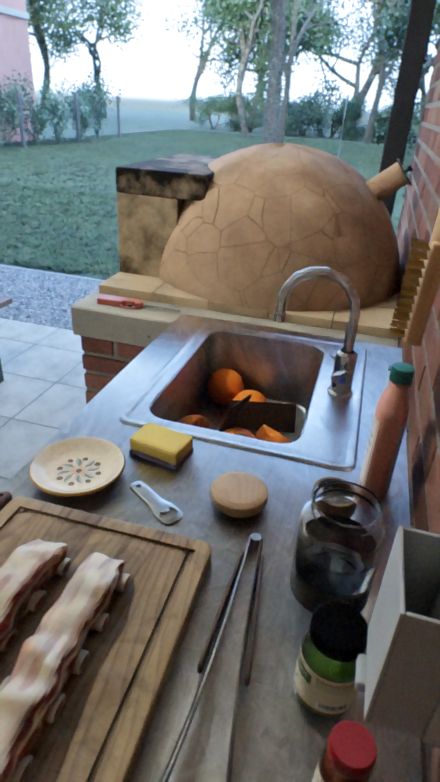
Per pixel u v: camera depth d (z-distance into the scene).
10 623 0.534
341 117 27.765
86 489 0.779
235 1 22.229
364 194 1.664
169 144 18.132
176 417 1.192
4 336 3.413
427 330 0.964
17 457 2.299
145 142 18.310
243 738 0.500
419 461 0.797
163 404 1.100
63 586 0.607
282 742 0.499
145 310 1.599
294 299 1.563
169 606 0.596
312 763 0.484
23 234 5.758
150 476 0.839
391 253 1.687
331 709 0.506
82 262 4.902
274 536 0.737
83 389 2.858
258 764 0.481
